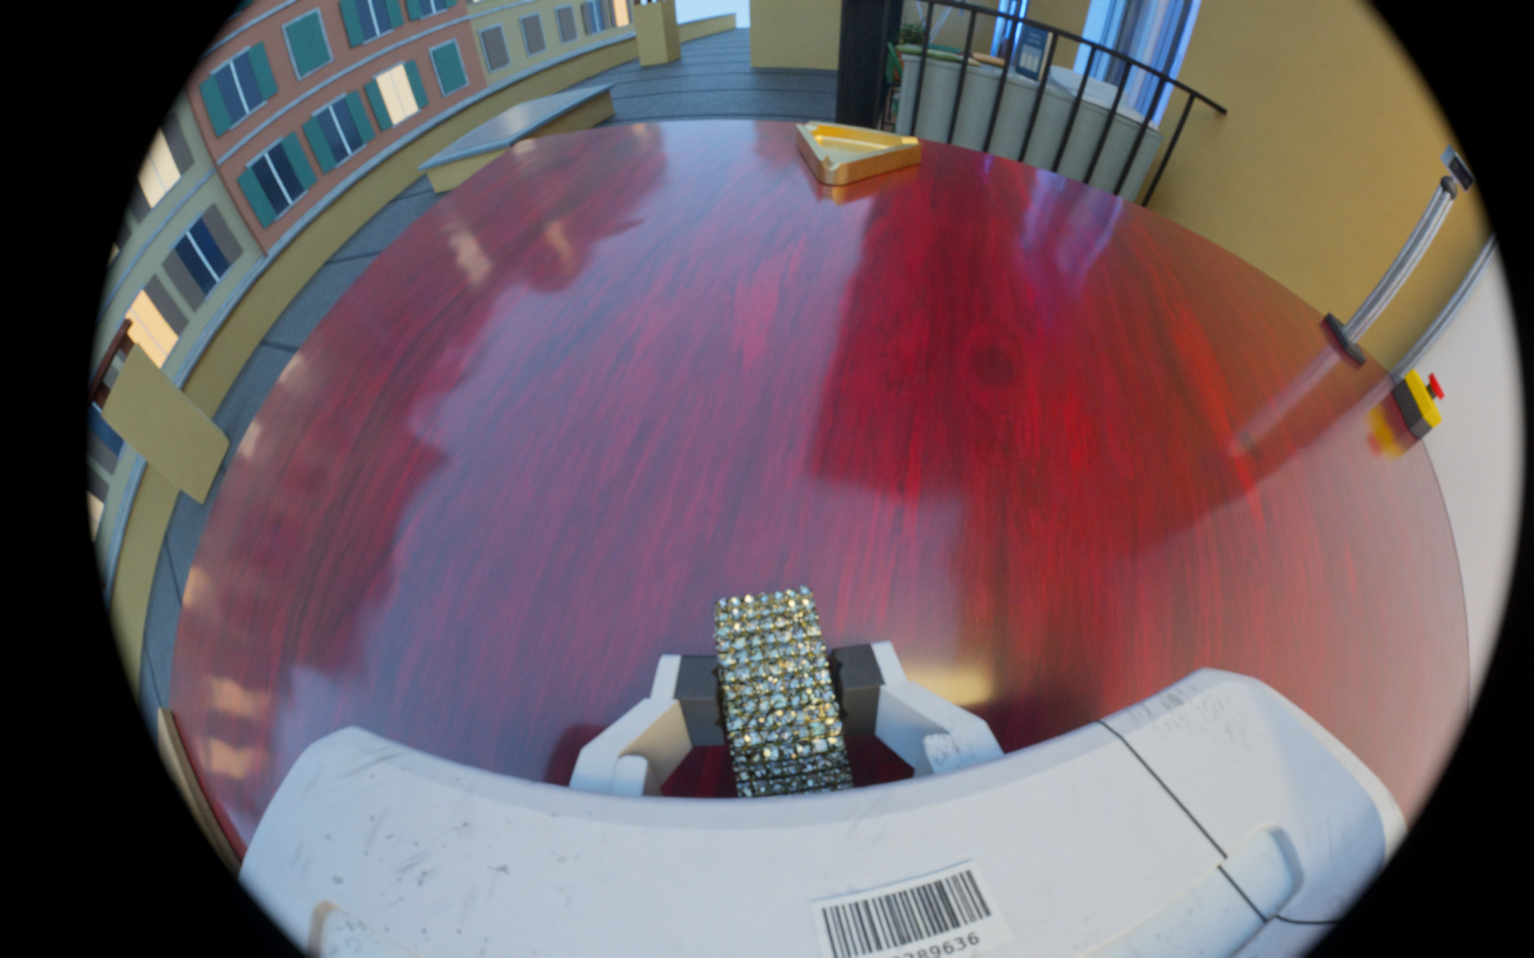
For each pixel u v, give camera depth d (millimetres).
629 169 276
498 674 101
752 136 308
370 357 175
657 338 174
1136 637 109
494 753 87
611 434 148
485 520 128
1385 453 153
